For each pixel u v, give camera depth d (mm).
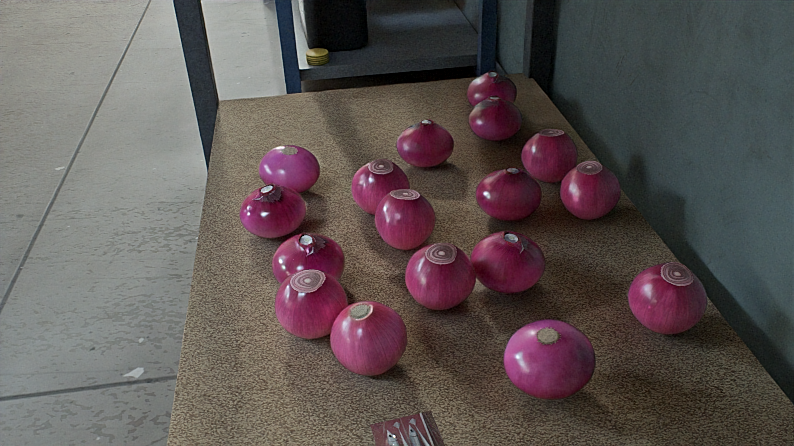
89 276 1245
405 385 706
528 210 906
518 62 1557
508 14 1593
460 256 769
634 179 1048
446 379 711
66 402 1003
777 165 720
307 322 724
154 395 1008
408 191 877
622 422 658
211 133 1304
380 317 687
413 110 1236
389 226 854
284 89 1900
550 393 645
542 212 955
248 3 2560
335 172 1065
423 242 878
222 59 2102
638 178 1035
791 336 727
